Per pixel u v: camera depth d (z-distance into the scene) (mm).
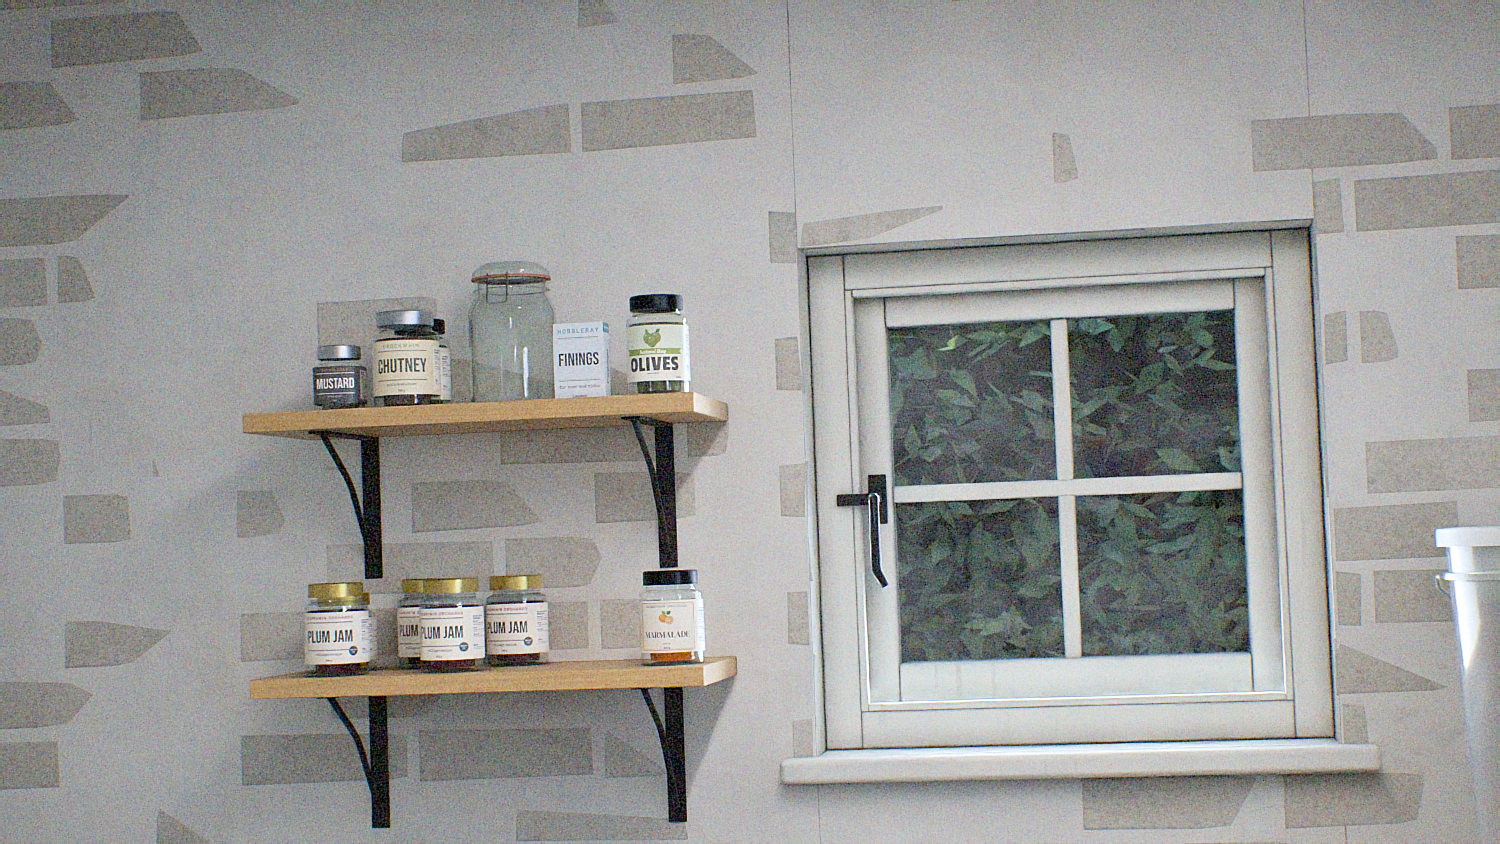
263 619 2906
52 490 2957
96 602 2941
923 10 2813
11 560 2961
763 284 2828
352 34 2923
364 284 2906
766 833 2797
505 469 2867
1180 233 2828
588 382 2701
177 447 2934
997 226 2788
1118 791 2735
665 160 2854
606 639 2838
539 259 2873
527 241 2876
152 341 2946
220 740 2908
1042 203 2781
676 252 2847
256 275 2928
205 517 2924
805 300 2884
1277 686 2815
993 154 2792
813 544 2855
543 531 2856
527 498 2861
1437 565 2691
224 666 2911
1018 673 2864
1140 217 2762
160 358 2943
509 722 2852
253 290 2928
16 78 2990
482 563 2865
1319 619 2786
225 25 2950
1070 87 2782
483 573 2865
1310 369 2801
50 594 2951
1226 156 2750
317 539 2900
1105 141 2772
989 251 2867
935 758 2736
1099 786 2739
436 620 2669
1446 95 2714
